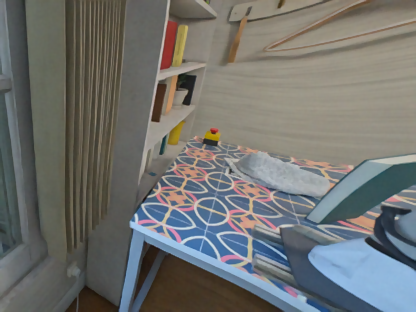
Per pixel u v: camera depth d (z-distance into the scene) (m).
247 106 1.498
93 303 1.343
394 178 0.618
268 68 1.374
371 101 1.276
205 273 1.532
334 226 0.670
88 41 0.525
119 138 0.918
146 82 0.780
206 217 0.676
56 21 0.447
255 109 1.478
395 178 0.619
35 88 0.529
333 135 1.350
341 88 1.288
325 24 1.253
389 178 0.613
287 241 0.552
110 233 1.145
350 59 1.256
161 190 0.795
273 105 1.418
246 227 0.639
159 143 1.382
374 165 0.593
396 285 0.448
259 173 0.842
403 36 1.213
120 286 1.243
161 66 0.922
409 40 1.213
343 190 0.624
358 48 1.243
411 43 1.213
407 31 1.209
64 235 0.692
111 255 1.198
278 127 1.441
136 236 0.675
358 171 0.605
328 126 1.344
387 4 1.206
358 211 0.688
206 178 0.875
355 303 0.458
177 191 0.793
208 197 0.766
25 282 0.865
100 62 0.582
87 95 0.580
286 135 1.434
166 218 0.668
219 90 1.564
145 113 0.819
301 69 1.315
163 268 1.567
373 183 0.611
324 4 1.244
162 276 1.511
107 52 0.600
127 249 1.113
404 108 1.263
